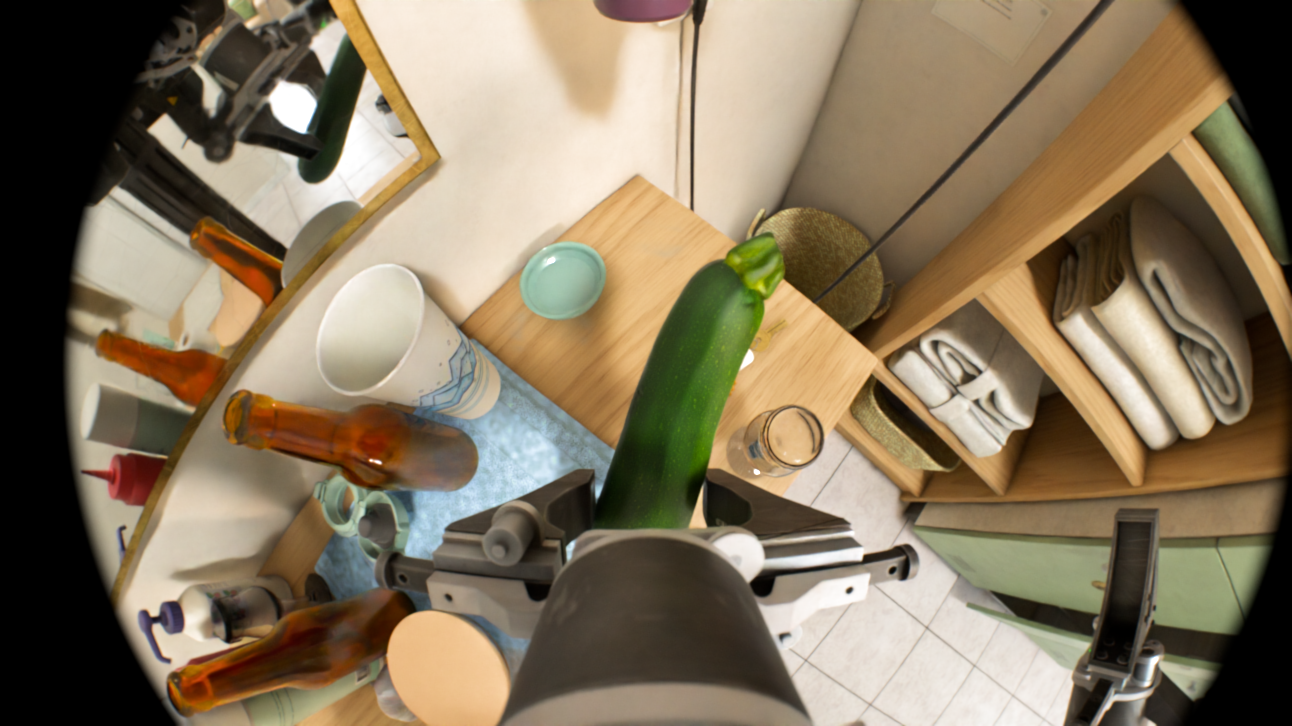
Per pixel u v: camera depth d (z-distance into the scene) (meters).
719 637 0.052
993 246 0.444
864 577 0.099
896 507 1.132
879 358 0.726
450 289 0.323
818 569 0.105
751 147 0.628
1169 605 0.304
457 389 0.262
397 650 0.198
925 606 1.026
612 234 0.405
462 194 0.263
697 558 0.078
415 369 0.204
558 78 0.251
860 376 0.370
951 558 0.938
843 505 1.130
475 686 0.197
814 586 0.095
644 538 0.083
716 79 0.403
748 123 0.552
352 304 0.211
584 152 0.340
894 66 0.549
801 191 0.988
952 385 0.666
